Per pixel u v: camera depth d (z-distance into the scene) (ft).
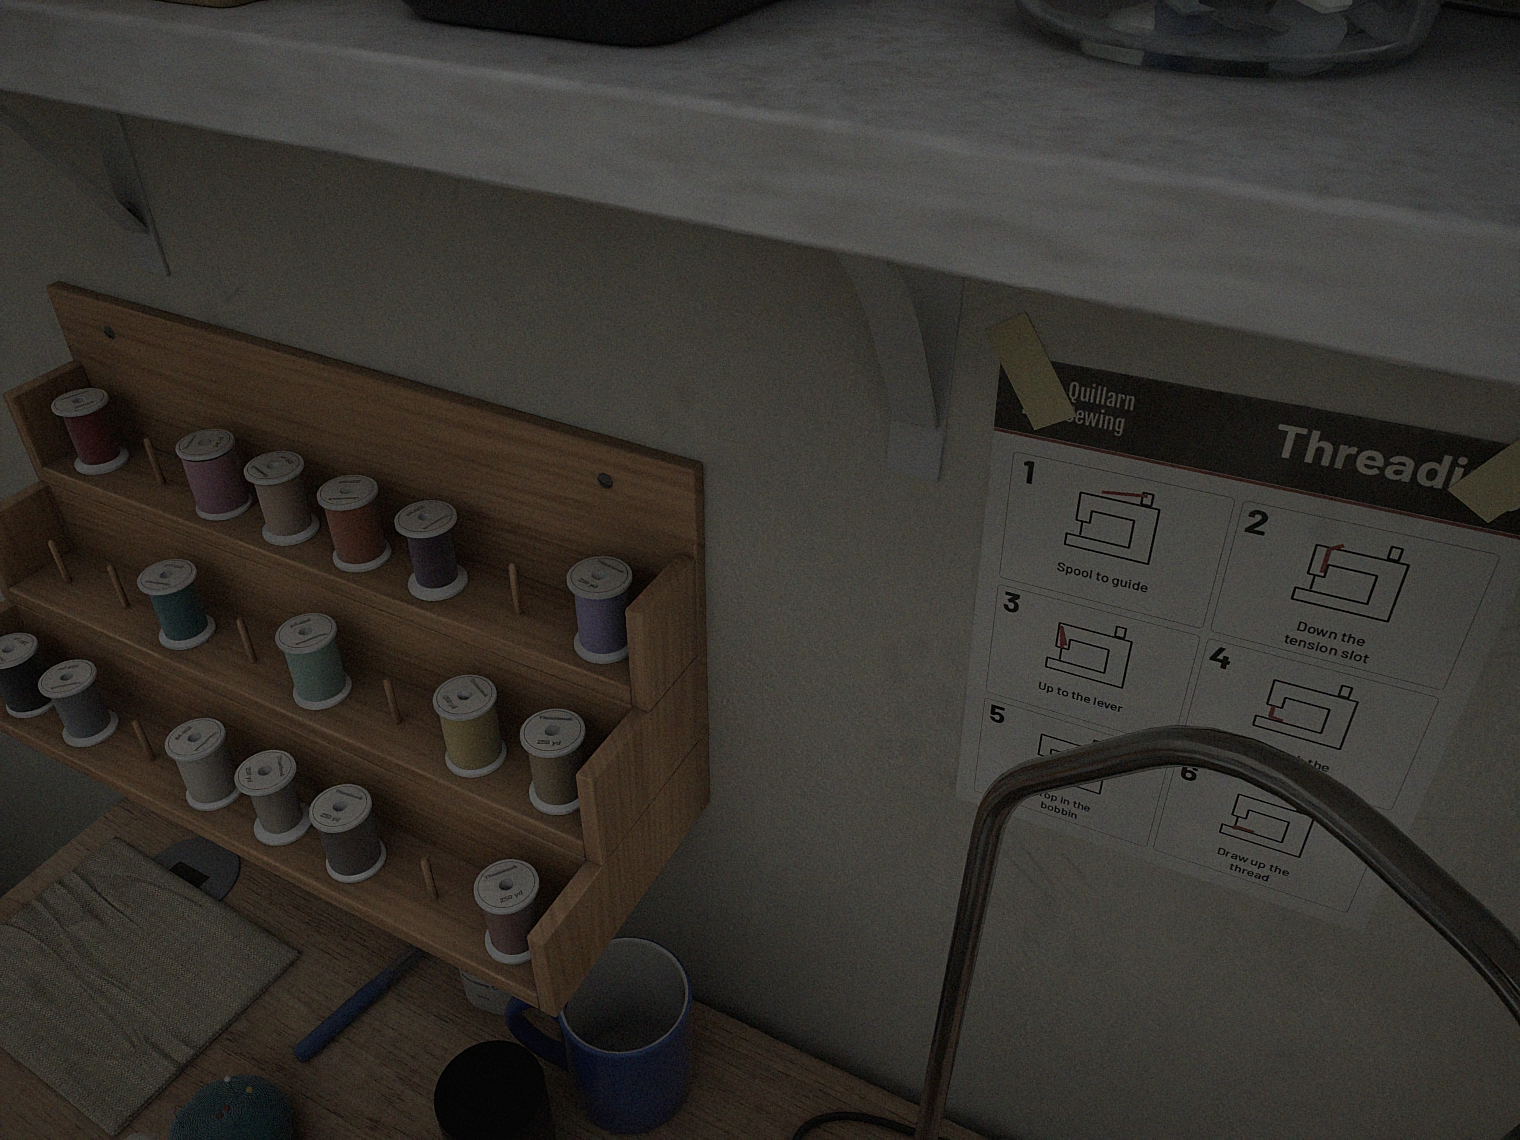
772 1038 2.488
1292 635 1.470
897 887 2.124
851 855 2.136
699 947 2.565
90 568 2.434
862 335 1.529
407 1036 2.486
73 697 2.238
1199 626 1.527
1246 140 0.574
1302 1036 1.850
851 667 1.872
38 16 0.829
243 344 2.102
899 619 1.769
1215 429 1.371
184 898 2.743
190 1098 2.371
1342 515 1.355
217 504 2.203
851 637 1.836
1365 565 1.375
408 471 2.078
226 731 2.253
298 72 0.744
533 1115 2.129
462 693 1.934
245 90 0.774
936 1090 1.583
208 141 1.905
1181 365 1.351
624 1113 2.250
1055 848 1.880
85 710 2.267
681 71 0.673
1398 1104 1.833
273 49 0.743
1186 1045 1.991
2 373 2.630
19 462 2.825
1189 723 1.619
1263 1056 1.917
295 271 1.978
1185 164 0.543
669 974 2.325
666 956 2.297
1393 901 1.624
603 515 1.902
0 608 2.391
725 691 2.050
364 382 2.001
